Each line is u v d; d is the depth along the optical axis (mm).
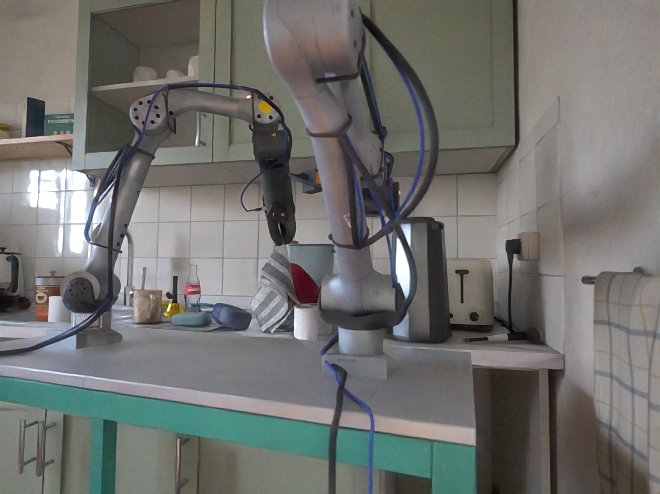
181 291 1611
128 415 482
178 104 759
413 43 1153
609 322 440
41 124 1661
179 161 1297
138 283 1657
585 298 657
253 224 1555
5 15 1901
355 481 853
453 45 1128
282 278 939
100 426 893
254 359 606
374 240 426
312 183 676
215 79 1282
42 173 1797
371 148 500
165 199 1649
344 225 452
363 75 457
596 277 484
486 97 1101
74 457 1022
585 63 655
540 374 802
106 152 1366
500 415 1176
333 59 324
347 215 442
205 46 1297
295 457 893
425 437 362
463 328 1035
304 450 403
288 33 313
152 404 471
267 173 821
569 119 724
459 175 1392
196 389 454
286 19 311
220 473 931
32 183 1807
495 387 1251
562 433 763
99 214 1717
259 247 1545
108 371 530
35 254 1785
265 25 316
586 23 651
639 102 496
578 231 685
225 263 1573
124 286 1671
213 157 1270
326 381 491
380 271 1436
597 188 613
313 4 306
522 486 931
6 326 1043
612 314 431
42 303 1549
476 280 1030
